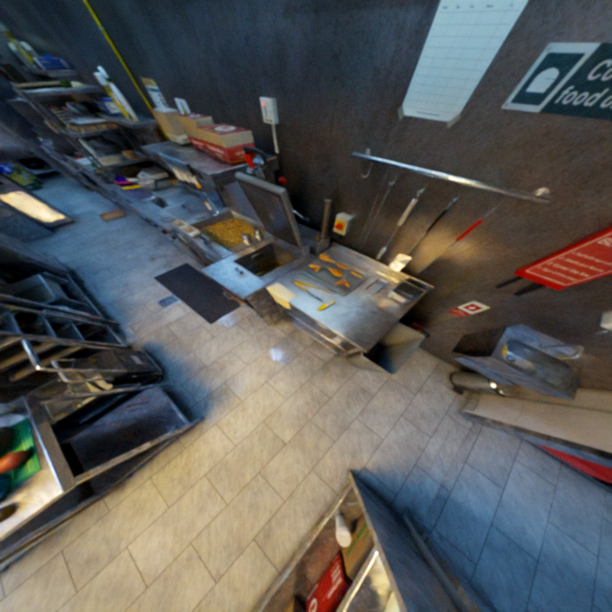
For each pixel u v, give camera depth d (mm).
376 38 485
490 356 864
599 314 675
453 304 1067
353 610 629
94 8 936
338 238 1200
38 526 828
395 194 772
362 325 930
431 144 583
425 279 1044
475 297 939
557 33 353
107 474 1073
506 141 491
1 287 1321
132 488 1172
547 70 385
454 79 462
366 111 615
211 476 1210
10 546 718
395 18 444
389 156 677
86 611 917
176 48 841
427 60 464
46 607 922
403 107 555
